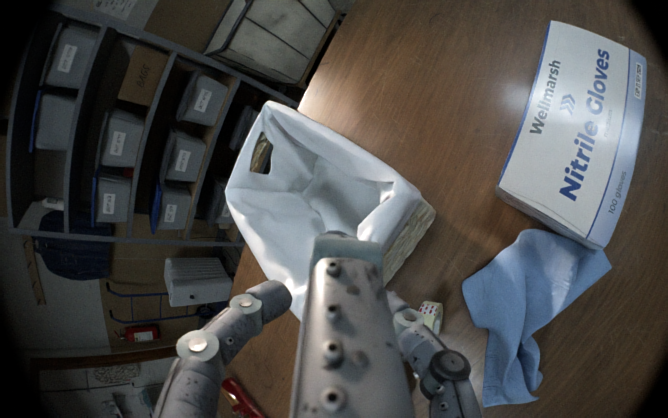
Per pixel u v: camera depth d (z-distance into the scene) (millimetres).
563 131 143
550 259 186
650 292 101
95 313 1316
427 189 286
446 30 276
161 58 853
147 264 1631
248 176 311
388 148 325
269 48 1107
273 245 263
